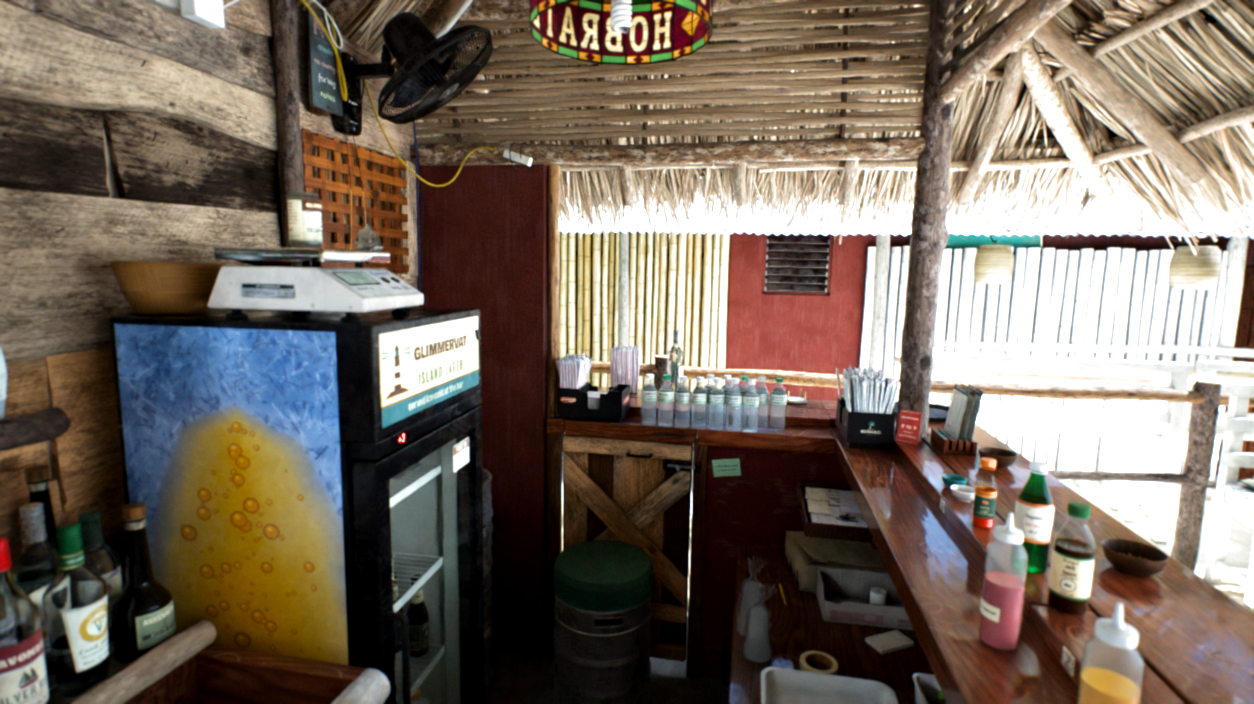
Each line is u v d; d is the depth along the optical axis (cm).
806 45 257.9
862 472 204.1
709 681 270.2
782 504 254.8
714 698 259.5
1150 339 530.1
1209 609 115.9
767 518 256.7
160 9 154.1
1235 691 92.9
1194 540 375.5
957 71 193.8
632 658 232.8
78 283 136.2
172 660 118.3
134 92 147.5
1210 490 501.4
